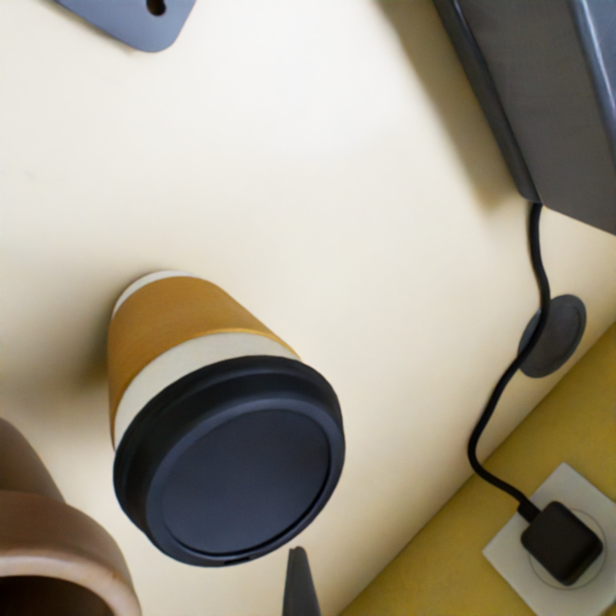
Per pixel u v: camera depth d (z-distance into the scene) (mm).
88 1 157
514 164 279
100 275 201
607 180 228
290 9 201
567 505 356
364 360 297
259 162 219
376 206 260
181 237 214
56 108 171
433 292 305
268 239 235
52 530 136
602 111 198
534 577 338
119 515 248
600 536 335
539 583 334
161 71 185
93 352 211
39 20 162
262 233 233
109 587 143
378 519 364
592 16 173
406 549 397
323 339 275
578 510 351
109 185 190
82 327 205
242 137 211
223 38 192
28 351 196
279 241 239
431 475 377
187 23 183
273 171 224
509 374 372
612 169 219
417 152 261
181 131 197
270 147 219
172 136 196
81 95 174
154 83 185
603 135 207
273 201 229
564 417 406
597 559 328
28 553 127
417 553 391
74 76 171
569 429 398
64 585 177
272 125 216
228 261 229
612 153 212
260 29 198
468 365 351
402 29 230
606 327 430
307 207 240
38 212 180
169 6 168
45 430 212
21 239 181
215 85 197
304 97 219
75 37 167
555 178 259
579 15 171
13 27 160
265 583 326
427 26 236
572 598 320
